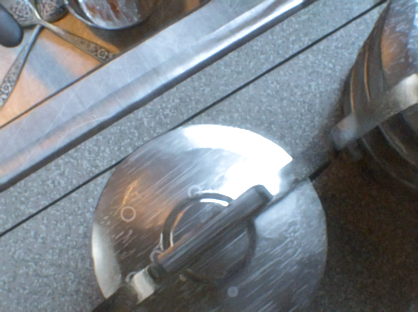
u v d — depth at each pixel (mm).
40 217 622
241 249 492
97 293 615
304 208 509
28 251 619
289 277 502
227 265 491
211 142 515
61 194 625
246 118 633
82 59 814
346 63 639
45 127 629
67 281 616
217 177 509
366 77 525
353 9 645
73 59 814
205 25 640
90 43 806
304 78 637
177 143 515
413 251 620
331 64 639
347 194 626
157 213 505
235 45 638
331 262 619
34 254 618
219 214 447
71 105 631
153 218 505
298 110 634
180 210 496
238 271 497
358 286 616
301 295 504
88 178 626
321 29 643
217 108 634
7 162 624
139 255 503
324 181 627
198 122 632
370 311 614
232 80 637
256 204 448
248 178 509
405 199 620
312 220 509
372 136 552
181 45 638
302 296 504
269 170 511
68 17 819
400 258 619
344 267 618
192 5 822
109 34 817
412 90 444
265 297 500
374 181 620
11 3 810
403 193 603
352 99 576
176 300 499
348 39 642
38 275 616
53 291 615
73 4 801
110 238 506
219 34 638
